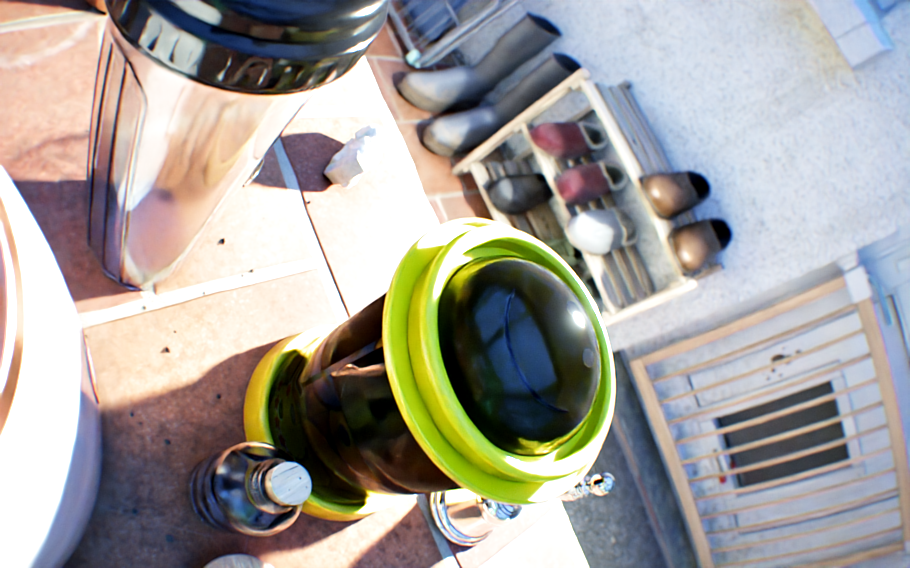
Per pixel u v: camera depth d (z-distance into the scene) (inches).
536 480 6.79
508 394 6.63
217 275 11.39
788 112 39.41
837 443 42.85
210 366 10.61
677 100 46.89
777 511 52.81
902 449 37.15
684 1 43.04
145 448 9.12
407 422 6.43
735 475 57.27
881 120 33.00
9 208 3.25
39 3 9.74
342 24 4.98
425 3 59.17
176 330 10.37
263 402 10.30
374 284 14.02
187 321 10.60
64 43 10.14
